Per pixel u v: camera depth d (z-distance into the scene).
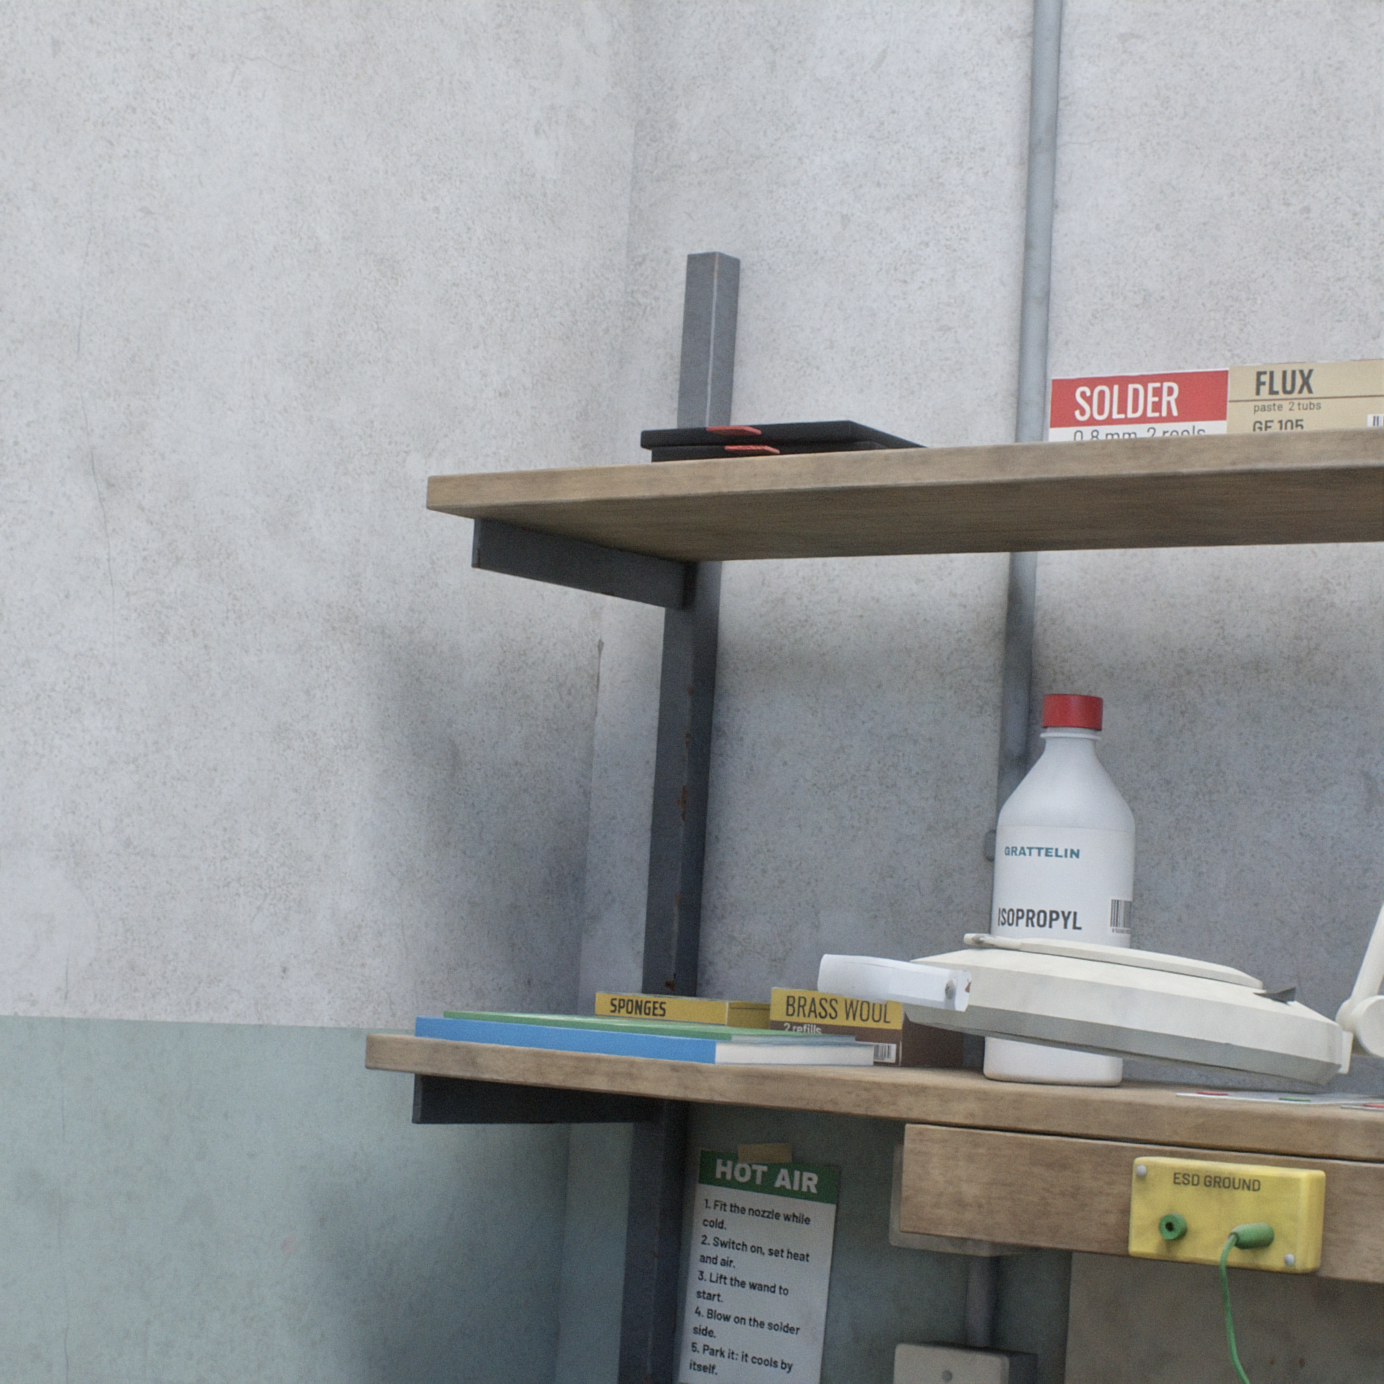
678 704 1.962
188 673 1.742
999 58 1.903
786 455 1.649
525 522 1.826
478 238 1.942
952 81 1.922
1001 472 1.568
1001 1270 1.817
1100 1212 1.469
